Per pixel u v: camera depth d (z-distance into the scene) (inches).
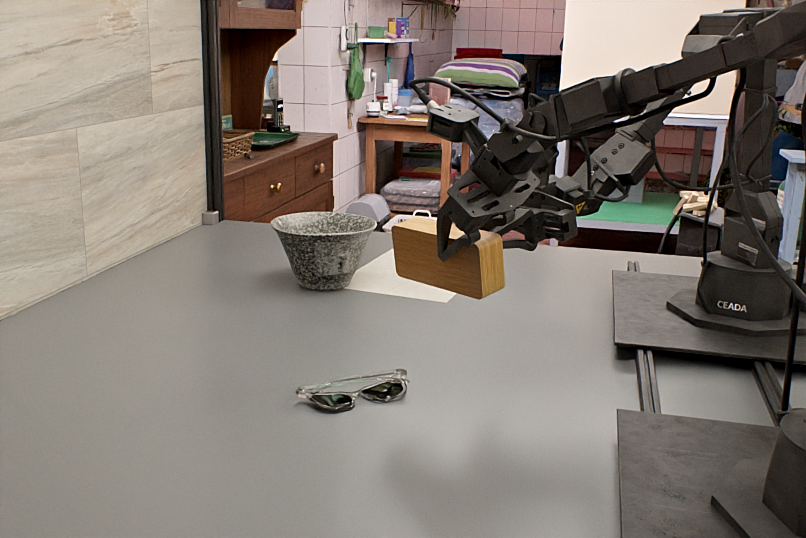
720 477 32.36
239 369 43.92
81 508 31.08
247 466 34.33
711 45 45.21
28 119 51.03
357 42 191.88
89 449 35.35
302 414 39.04
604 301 56.62
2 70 48.45
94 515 30.66
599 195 44.90
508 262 65.49
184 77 69.73
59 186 54.57
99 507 31.17
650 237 222.20
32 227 52.26
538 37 308.93
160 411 38.96
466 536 29.99
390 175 241.29
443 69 248.87
